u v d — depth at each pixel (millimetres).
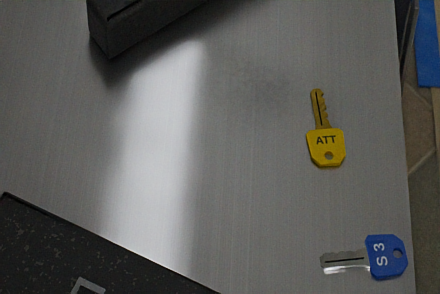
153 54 628
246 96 611
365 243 550
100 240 513
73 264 504
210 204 564
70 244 511
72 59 623
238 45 635
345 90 617
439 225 1645
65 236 513
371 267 541
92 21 618
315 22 650
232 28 644
